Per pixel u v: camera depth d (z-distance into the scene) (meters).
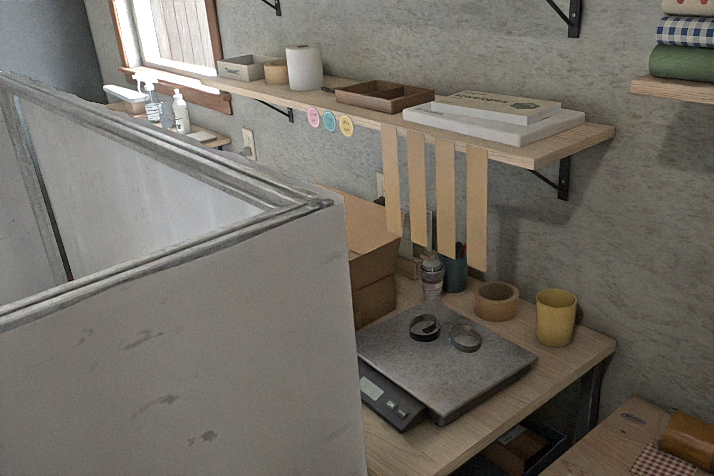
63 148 1.461
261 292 0.622
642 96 1.120
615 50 1.132
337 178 1.943
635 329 1.285
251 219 0.639
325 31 1.758
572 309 1.281
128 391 0.564
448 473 1.059
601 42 1.147
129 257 1.351
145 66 2.993
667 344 1.239
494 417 1.141
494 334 1.293
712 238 1.104
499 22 1.304
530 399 1.178
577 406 1.475
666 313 1.220
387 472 1.042
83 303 0.512
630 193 1.198
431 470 1.039
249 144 2.303
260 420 0.666
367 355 1.258
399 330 1.330
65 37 3.188
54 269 1.828
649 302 1.241
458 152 1.511
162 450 0.607
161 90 2.756
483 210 1.168
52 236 1.798
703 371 1.198
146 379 0.573
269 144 2.200
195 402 0.611
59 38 3.172
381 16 1.567
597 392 1.384
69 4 3.157
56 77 3.214
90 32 3.254
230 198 0.889
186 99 2.585
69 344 0.512
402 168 1.690
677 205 1.134
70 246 1.755
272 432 0.683
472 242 1.218
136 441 0.583
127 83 3.086
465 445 1.084
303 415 0.712
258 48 2.057
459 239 1.605
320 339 0.699
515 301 1.409
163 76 2.725
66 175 1.554
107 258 1.484
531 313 1.437
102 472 0.563
